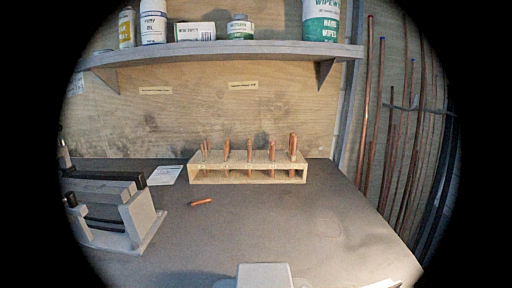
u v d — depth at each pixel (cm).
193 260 33.2
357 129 74.6
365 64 64.8
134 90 67.8
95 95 67.6
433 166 82.3
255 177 61.6
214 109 71.5
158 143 76.4
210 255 34.5
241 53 48.9
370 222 42.4
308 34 51.4
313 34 50.4
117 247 32.9
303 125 74.5
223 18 59.4
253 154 64.6
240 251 35.6
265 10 58.6
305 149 78.5
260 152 66.5
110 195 31.5
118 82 66.3
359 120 73.1
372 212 45.9
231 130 74.8
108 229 36.5
